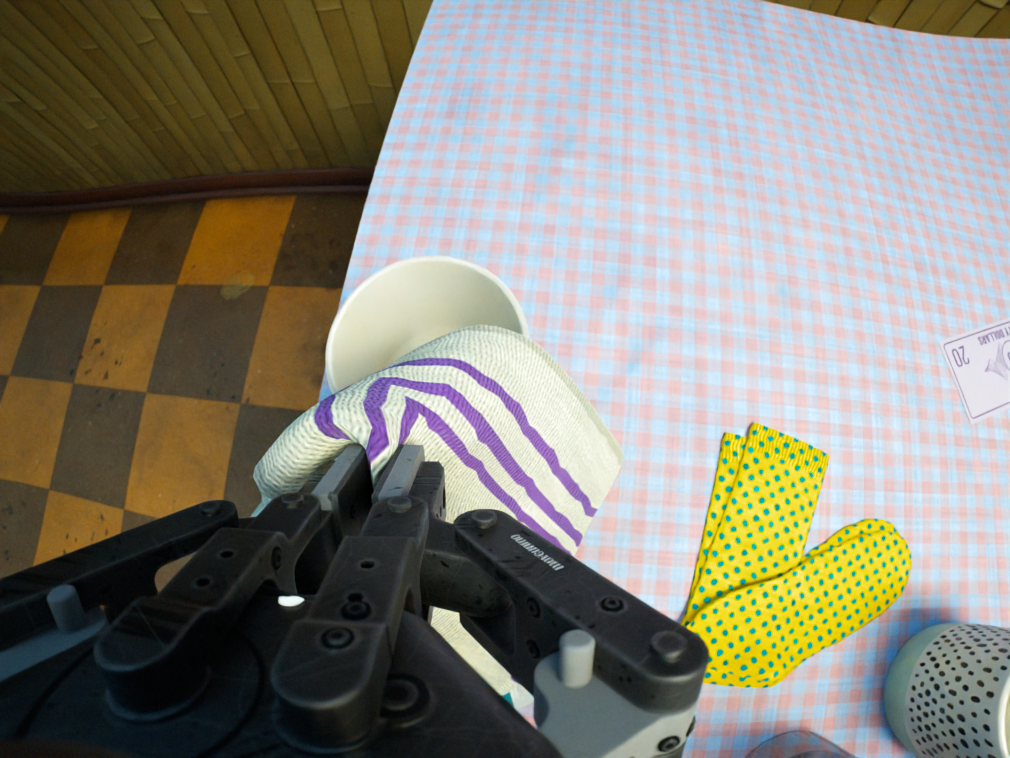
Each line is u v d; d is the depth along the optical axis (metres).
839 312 0.340
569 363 0.335
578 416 0.246
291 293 1.271
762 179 0.371
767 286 0.346
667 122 0.388
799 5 0.692
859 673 0.274
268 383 1.208
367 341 0.285
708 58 0.411
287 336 1.239
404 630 0.076
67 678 0.056
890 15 0.672
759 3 0.438
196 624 0.062
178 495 1.138
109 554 0.085
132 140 1.122
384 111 1.074
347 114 1.084
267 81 0.972
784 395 0.325
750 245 0.355
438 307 0.303
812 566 0.290
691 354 0.334
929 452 0.310
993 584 0.283
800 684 0.275
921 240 0.356
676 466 0.315
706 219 0.362
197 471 1.153
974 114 0.397
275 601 0.080
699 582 0.292
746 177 0.372
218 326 1.254
